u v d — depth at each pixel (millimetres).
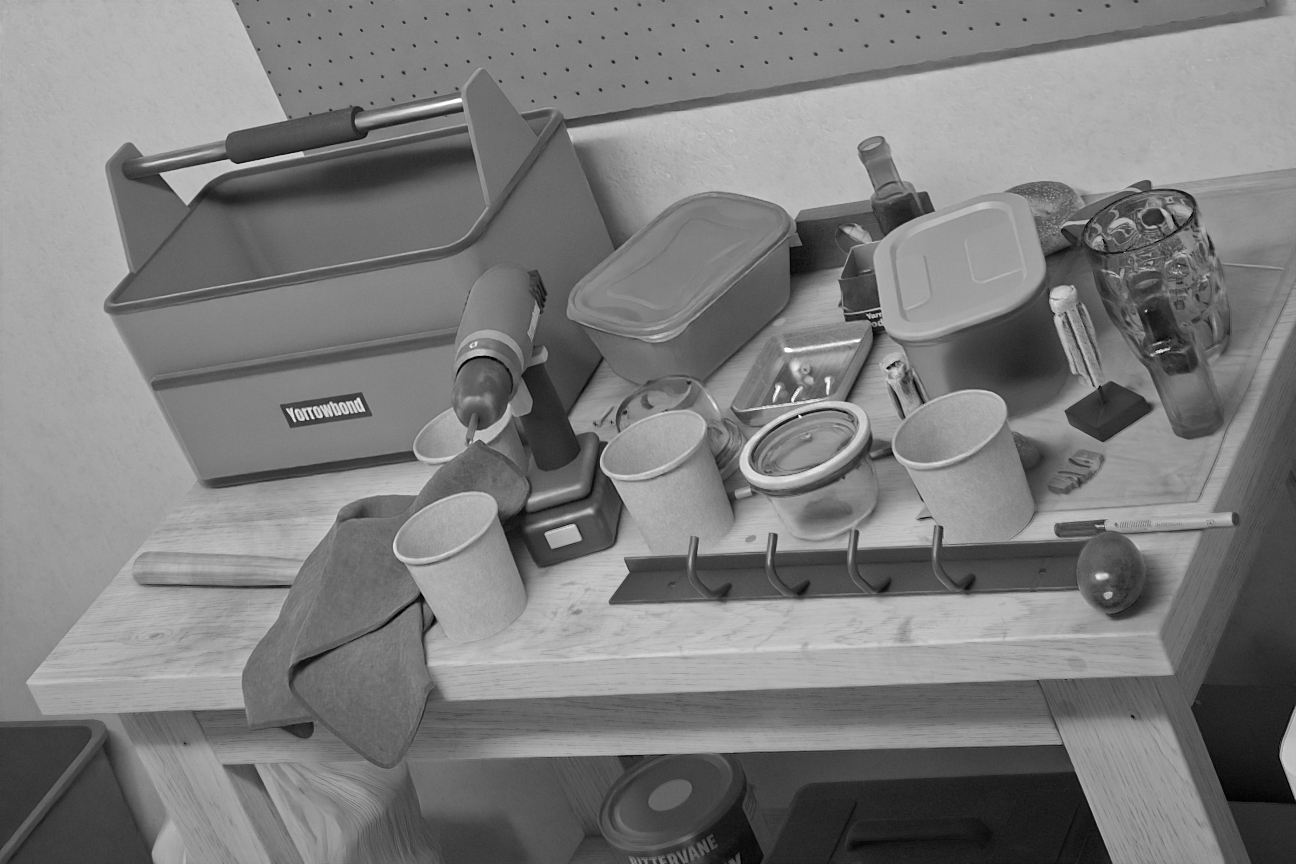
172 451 3500
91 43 3256
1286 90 2655
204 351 2884
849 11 2783
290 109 3139
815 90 2873
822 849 2879
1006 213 2584
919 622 2304
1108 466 2384
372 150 3003
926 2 2742
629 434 2558
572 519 2566
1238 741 2883
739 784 3046
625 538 2581
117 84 3267
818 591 2387
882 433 2565
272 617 2701
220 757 2770
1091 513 2340
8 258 3470
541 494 2580
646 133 2985
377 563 2622
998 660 2255
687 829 3017
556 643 2479
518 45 2969
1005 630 2251
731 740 2474
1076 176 2790
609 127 3001
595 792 3317
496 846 3574
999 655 2253
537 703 2554
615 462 2546
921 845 2830
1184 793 2291
